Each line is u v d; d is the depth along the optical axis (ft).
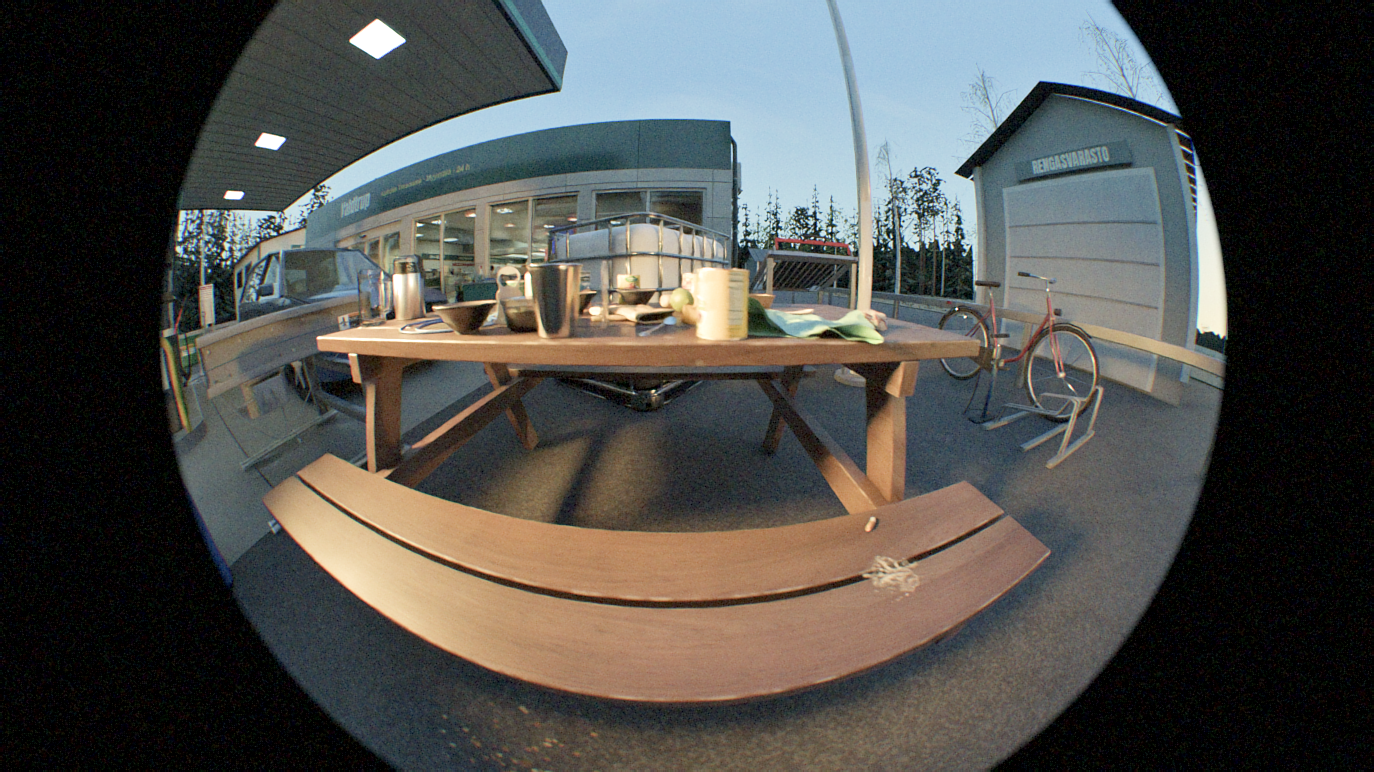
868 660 0.537
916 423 4.933
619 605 0.931
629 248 5.536
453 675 0.769
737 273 1.369
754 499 3.377
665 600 0.928
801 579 0.993
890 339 1.447
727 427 5.331
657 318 2.131
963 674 0.641
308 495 0.724
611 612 0.838
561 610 0.806
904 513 1.275
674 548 1.218
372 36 2.329
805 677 0.536
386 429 1.580
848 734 0.575
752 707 0.963
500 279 14.878
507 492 3.161
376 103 5.145
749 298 1.568
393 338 1.304
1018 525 0.854
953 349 1.426
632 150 14.176
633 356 1.351
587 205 14.603
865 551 1.083
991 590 0.590
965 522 1.057
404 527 0.949
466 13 3.511
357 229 13.524
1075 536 1.114
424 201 13.794
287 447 2.018
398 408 1.753
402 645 0.766
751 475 3.884
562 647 0.640
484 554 0.988
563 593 0.913
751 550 1.196
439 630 0.515
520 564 0.992
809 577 0.997
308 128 3.636
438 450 2.071
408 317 2.127
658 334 1.546
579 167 14.196
